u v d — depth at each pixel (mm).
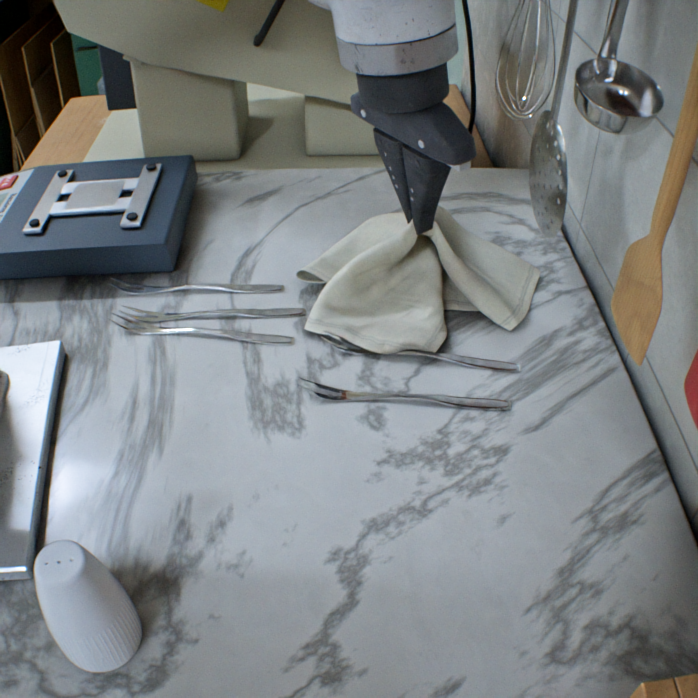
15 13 2086
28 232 583
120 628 333
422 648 361
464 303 571
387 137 499
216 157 854
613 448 463
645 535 411
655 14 439
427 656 357
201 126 825
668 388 465
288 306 569
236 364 520
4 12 2001
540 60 710
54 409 479
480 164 924
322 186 712
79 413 481
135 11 673
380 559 402
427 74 432
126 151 888
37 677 339
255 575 393
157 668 348
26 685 335
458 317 562
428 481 444
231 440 467
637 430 475
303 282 593
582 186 617
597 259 591
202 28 693
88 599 311
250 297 578
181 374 511
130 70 784
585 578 391
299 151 879
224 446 463
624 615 372
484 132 994
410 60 414
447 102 1080
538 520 421
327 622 372
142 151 886
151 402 491
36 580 306
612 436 471
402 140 474
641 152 488
